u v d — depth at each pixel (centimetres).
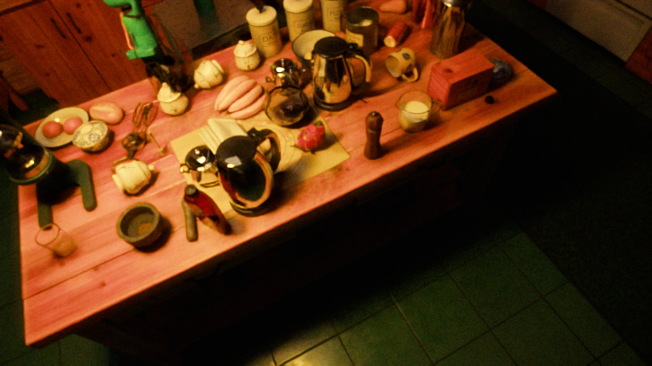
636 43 246.6
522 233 197.4
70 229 114.8
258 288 170.4
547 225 198.0
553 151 223.9
